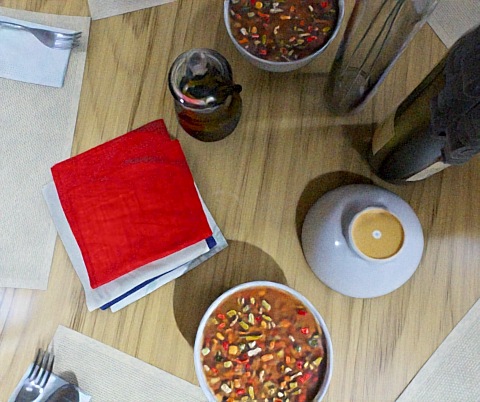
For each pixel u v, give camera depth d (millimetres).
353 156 449
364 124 455
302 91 466
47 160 465
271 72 472
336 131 455
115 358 422
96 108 474
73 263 437
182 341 422
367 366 409
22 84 483
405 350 410
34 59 485
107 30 491
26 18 498
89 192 439
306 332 361
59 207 444
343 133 454
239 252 435
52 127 472
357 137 452
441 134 204
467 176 439
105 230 429
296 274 428
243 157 455
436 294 418
